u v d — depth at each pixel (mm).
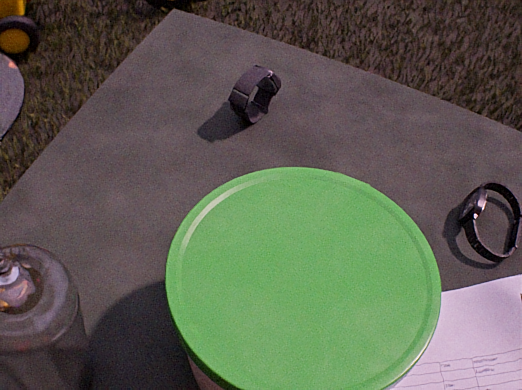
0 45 1856
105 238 472
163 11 2123
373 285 350
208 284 343
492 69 2087
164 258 466
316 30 2088
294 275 351
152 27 2063
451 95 1946
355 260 360
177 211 493
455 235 500
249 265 352
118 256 464
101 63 1934
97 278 451
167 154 528
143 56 604
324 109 576
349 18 2181
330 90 593
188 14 651
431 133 570
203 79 589
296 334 328
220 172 521
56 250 462
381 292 348
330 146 549
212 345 321
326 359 321
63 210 485
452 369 426
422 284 353
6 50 1878
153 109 560
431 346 437
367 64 2028
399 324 336
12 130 1706
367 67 2018
